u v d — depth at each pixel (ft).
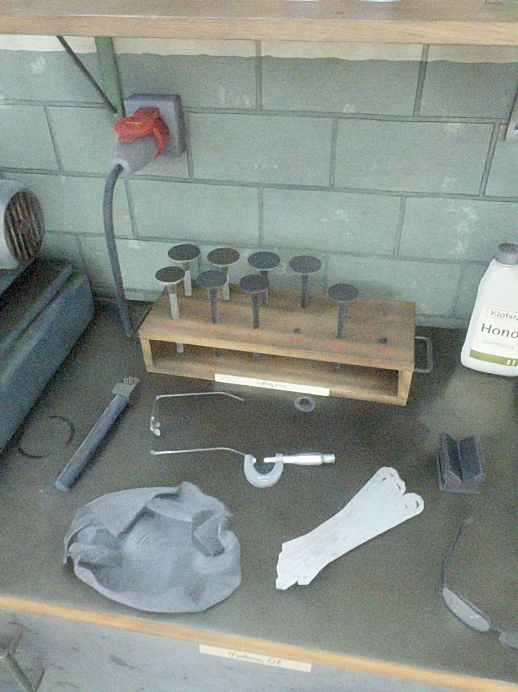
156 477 2.825
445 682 2.169
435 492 2.733
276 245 3.576
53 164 3.493
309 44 2.840
